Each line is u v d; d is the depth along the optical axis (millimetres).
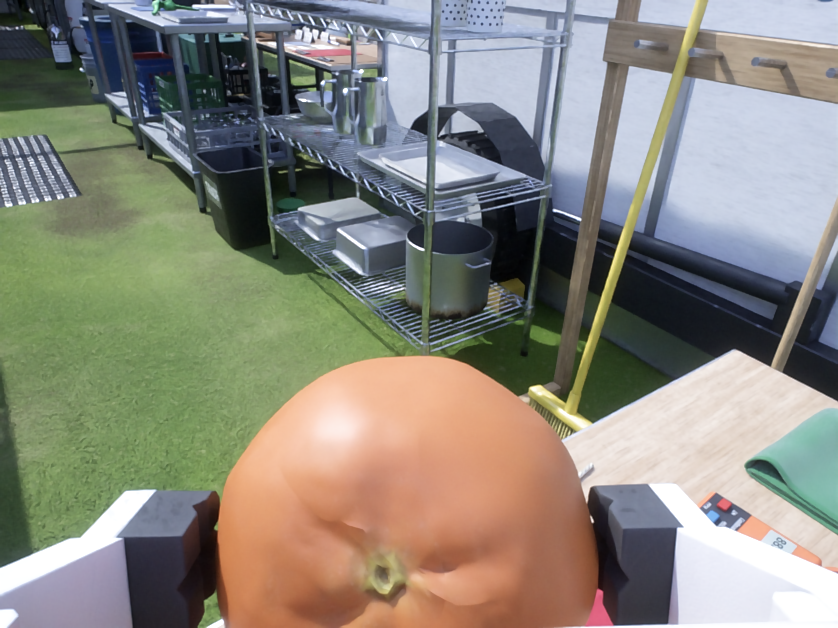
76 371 1960
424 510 82
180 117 3587
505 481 84
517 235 2259
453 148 2067
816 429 635
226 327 2223
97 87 5243
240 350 2098
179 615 90
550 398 1669
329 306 2385
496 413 92
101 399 1844
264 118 2429
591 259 1712
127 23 4594
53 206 3181
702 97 1697
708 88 1676
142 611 90
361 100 2071
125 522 91
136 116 4021
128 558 88
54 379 1915
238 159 2933
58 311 2275
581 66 2006
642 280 1946
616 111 1500
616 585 95
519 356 2132
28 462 1609
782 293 1588
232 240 2779
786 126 1538
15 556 1361
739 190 1682
